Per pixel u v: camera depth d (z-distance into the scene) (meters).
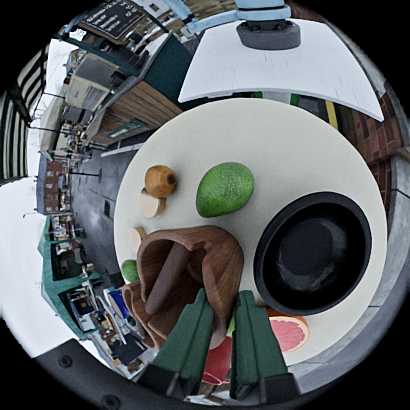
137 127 1.418
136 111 1.016
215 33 0.162
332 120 0.586
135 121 1.233
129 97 0.756
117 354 1.858
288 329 0.089
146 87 0.650
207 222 0.192
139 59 0.475
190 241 0.092
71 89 0.477
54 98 1.602
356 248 0.058
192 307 0.058
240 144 0.162
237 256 0.126
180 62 0.714
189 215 0.208
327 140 0.099
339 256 0.078
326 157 0.103
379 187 0.227
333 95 0.079
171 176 0.187
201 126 0.191
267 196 0.148
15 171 0.456
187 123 0.205
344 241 0.075
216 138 0.179
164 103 0.884
